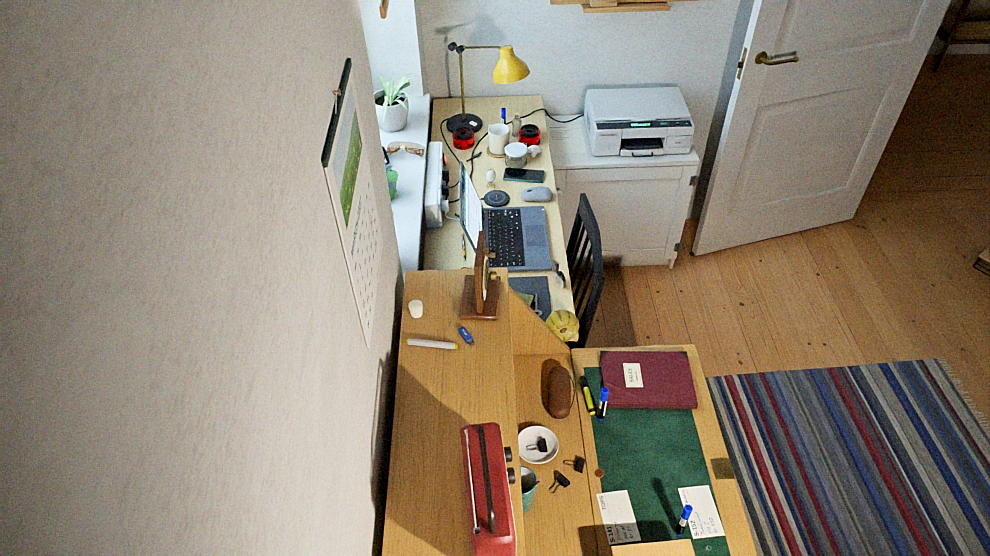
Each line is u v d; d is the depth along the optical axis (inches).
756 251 130.42
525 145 101.45
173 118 20.15
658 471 67.03
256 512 25.99
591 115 109.87
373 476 51.44
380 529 53.62
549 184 98.97
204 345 21.84
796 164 120.21
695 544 61.83
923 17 104.91
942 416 103.72
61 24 14.77
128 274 17.32
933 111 163.35
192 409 20.77
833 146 119.77
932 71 176.52
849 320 117.82
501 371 59.94
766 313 119.40
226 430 23.38
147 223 18.39
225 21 24.52
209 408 22.04
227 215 24.19
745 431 102.87
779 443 101.27
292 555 30.34
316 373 35.80
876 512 93.29
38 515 13.46
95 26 16.11
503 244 89.20
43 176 14.03
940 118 161.18
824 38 102.45
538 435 69.84
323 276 38.09
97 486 15.57
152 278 18.57
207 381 21.97
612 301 122.23
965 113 162.53
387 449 58.68
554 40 110.28
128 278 17.31
